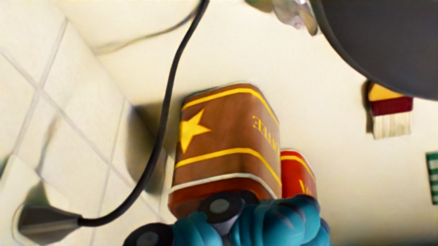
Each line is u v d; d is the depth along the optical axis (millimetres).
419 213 669
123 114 479
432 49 121
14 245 296
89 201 396
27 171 318
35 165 337
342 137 530
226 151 414
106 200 422
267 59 436
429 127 507
